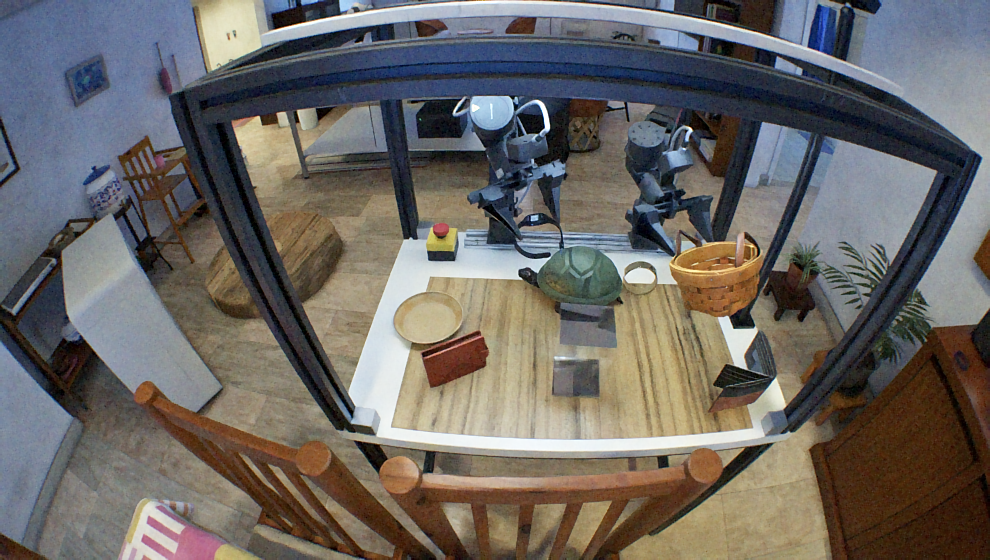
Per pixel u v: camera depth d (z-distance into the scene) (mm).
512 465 1473
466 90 263
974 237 785
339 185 3190
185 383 1448
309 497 624
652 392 702
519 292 914
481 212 2801
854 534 891
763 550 1063
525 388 725
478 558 1186
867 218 1550
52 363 1322
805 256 1844
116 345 1096
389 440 655
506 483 493
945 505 503
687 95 248
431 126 3193
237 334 1975
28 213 1268
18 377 930
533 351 789
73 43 1318
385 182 3182
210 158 305
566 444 638
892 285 366
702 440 618
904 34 996
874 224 1491
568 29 6298
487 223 2699
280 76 256
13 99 958
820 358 1497
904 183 1231
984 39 497
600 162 3374
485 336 821
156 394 560
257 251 387
